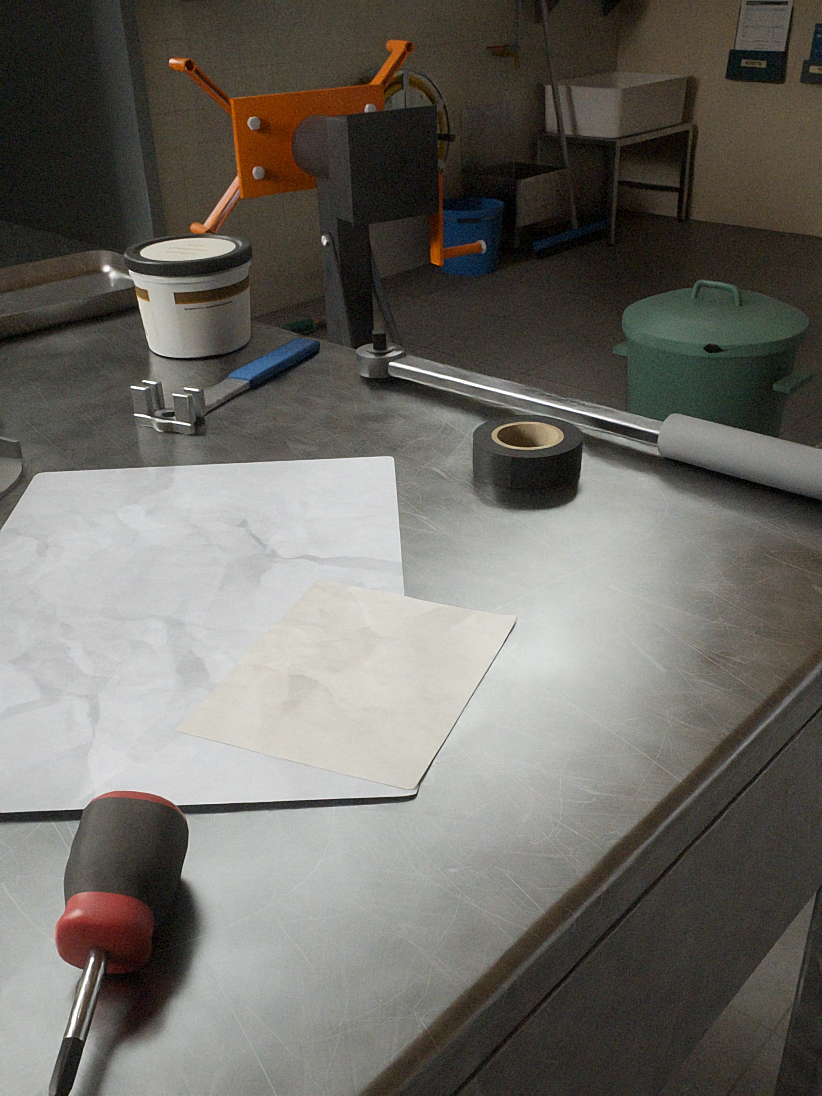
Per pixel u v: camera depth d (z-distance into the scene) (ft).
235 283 2.611
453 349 11.307
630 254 14.514
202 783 1.282
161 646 1.538
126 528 1.865
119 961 1.025
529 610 1.601
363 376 2.508
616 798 1.243
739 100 15.064
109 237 12.023
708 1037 4.125
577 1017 1.199
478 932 1.081
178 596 1.665
